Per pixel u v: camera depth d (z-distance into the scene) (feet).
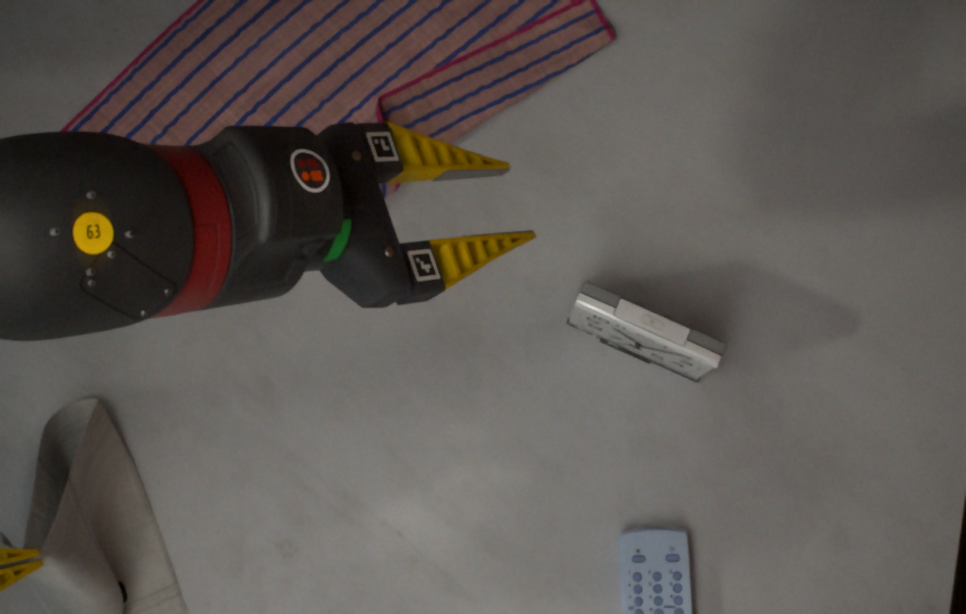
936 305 3.844
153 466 3.761
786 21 3.996
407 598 3.698
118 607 3.488
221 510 3.740
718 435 3.778
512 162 3.918
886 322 3.836
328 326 3.832
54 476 3.442
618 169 3.915
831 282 3.856
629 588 3.632
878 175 3.912
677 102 3.951
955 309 3.842
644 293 3.850
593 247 3.873
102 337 3.826
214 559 3.716
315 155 2.232
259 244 2.155
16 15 3.997
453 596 3.699
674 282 3.856
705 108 3.948
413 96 3.945
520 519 3.736
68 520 3.202
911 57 3.976
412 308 3.841
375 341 3.824
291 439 3.775
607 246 3.874
